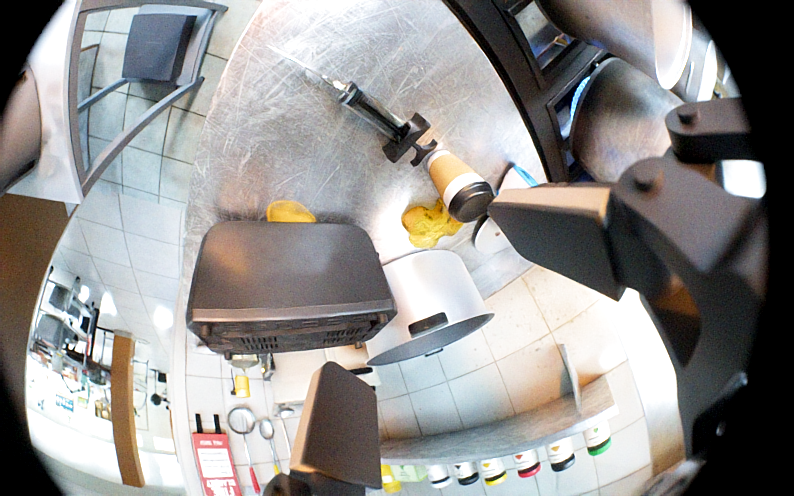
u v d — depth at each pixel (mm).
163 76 410
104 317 1574
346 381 63
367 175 317
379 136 272
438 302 441
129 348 1924
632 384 255
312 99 210
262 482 534
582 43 167
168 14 239
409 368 846
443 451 452
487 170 367
